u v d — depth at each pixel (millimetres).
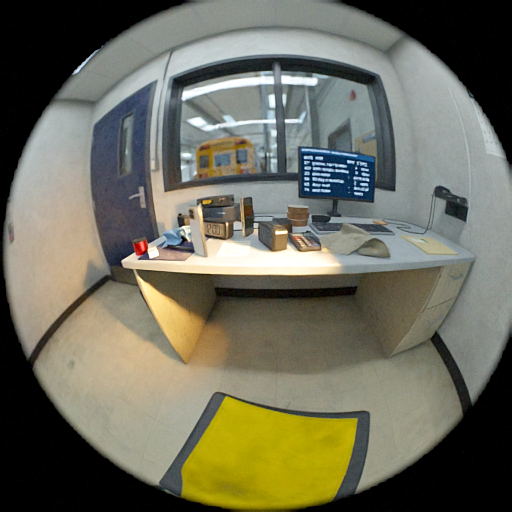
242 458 123
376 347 783
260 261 434
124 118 804
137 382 543
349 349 828
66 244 851
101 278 1433
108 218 1200
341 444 129
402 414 278
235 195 1087
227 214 860
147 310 1180
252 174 1001
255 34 438
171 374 675
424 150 656
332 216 996
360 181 836
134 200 1117
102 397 303
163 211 1159
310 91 2652
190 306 926
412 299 583
